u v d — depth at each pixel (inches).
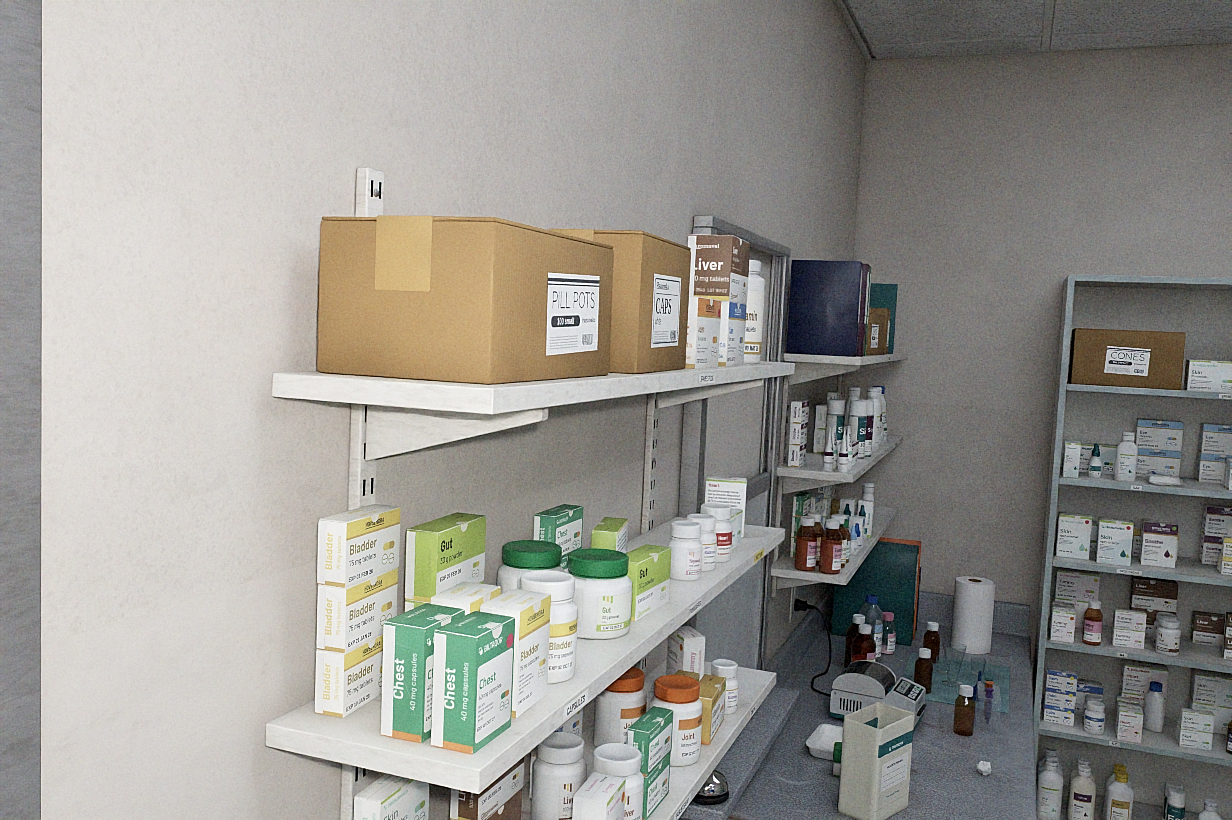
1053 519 118.45
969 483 133.19
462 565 38.23
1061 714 122.03
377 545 33.58
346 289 31.08
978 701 106.26
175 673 28.76
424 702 30.62
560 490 52.62
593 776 42.88
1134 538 123.21
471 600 33.59
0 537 22.92
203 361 28.91
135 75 26.04
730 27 75.30
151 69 26.49
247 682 31.57
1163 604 122.64
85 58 24.64
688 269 47.00
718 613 80.78
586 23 51.52
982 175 130.48
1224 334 121.45
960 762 90.97
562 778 44.67
